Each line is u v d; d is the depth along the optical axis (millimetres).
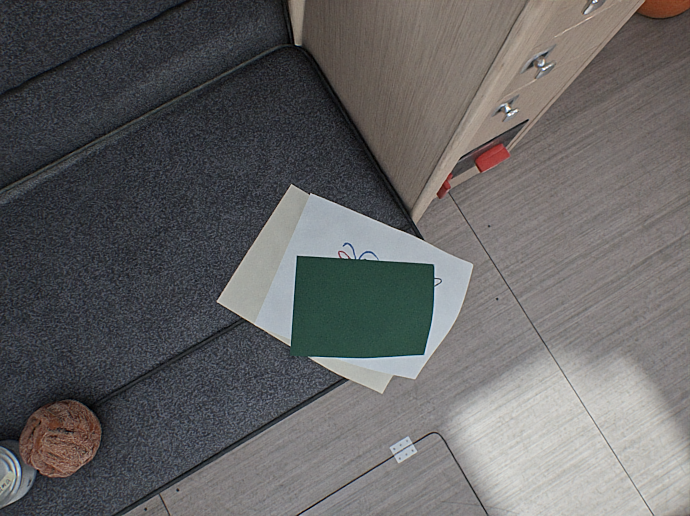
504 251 1242
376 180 800
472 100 424
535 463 1162
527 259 1239
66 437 667
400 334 763
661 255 1242
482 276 1231
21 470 687
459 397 1185
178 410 734
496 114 780
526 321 1214
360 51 621
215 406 736
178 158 795
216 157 794
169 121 810
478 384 1190
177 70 789
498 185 1269
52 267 764
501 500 1148
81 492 718
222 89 820
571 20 574
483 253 1241
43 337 746
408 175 708
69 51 659
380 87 623
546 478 1157
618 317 1217
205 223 774
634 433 1174
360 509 1144
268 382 744
